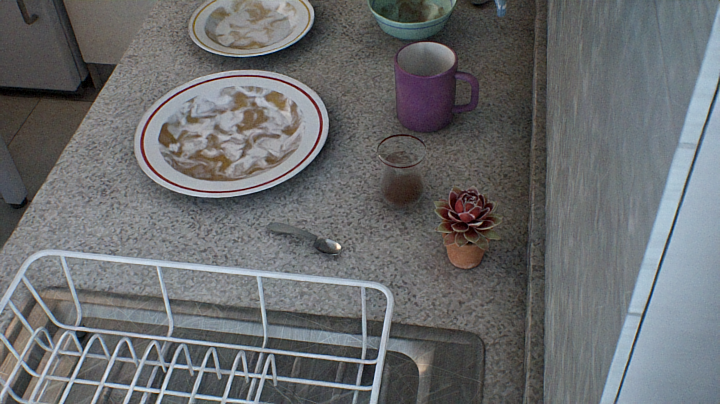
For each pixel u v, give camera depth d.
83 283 0.914
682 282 0.344
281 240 0.946
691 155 0.297
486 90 1.125
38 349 0.853
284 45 1.188
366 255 0.923
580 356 0.506
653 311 0.360
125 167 1.049
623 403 0.414
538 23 1.146
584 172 0.566
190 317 0.871
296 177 1.020
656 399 0.407
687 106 0.285
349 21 1.262
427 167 1.021
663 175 0.314
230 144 1.063
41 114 2.593
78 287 0.911
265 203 0.990
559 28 0.907
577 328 0.532
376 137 1.066
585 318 0.499
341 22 1.261
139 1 2.371
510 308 0.861
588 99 0.579
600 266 0.456
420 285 0.889
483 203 0.862
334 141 1.065
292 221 0.967
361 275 0.903
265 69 1.184
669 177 0.306
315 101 1.092
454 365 0.812
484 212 0.861
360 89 1.140
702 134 0.293
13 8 2.380
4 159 2.181
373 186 1.002
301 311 0.872
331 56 1.199
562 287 0.647
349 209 0.976
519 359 0.816
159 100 1.109
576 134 0.639
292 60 1.197
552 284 0.734
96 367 0.839
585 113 0.590
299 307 0.876
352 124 1.087
